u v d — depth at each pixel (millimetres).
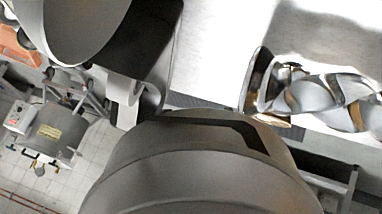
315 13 225
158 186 88
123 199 89
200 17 273
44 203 3783
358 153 2578
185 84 391
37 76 3902
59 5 200
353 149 2550
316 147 2765
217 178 89
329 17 223
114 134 3919
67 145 3264
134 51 247
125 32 248
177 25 258
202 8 262
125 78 289
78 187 3777
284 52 273
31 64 3602
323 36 241
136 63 246
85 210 101
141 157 103
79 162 3876
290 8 229
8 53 3565
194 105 2918
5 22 336
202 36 295
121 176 100
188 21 283
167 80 329
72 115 3286
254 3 237
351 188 2706
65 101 3269
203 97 404
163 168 94
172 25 252
